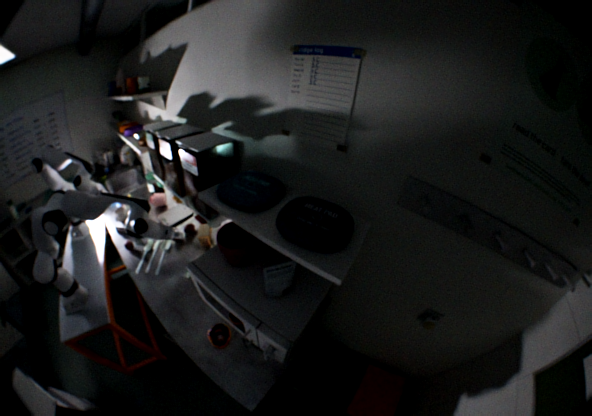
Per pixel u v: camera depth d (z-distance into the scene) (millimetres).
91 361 645
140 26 860
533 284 326
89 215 468
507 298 399
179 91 837
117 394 562
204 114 798
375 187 539
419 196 461
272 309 544
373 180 533
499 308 426
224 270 631
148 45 846
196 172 639
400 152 459
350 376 883
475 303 481
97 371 612
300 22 417
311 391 793
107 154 1471
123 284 1394
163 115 1035
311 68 473
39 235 293
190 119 876
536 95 194
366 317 813
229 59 593
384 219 565
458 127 352
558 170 213
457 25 237
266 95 590
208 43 604
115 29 885
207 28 569
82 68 932
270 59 520
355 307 819
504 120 275
